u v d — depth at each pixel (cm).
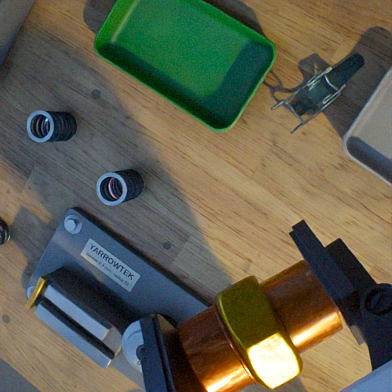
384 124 42.3
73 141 50.8
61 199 52.1
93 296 50.2
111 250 50.1
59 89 50.4
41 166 52.3
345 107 43.3
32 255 54.2
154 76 47.1
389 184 40.5
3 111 52.6
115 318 48.9
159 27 46.3
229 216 47.6
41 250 53.7
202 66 45.8
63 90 50.3
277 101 44.9
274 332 14.7
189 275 49.5
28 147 52.4
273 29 44.0
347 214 44.6
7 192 53.9
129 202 50.1
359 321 12.8
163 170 48.7
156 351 15.0
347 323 13.6
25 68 51.2
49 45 50.1
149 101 48.1
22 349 56.6
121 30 47.3
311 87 43.0
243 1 44.3
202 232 48.5
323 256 14.2
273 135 45.4
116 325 47.8
